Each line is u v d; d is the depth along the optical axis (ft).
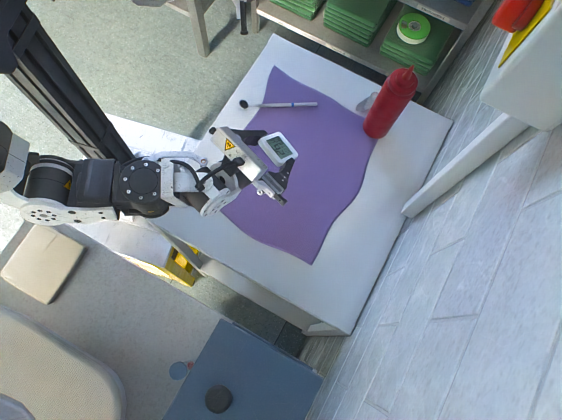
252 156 1.956
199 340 2.518
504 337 0.902
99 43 5.887
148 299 2.578
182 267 4.522
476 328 1.044
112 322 2.533
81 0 6.091
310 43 5.993
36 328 1.975
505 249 1.131
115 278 2.609
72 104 2.227
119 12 6.049
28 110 5.552
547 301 0.823
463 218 1.598
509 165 1.422
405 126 2.850
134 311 2.555
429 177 2.715
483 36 3.767
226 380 1.819
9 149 1.658
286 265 2.550
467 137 2.261
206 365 1.834
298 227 2.618
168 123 5.558
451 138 2.696
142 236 3.530
